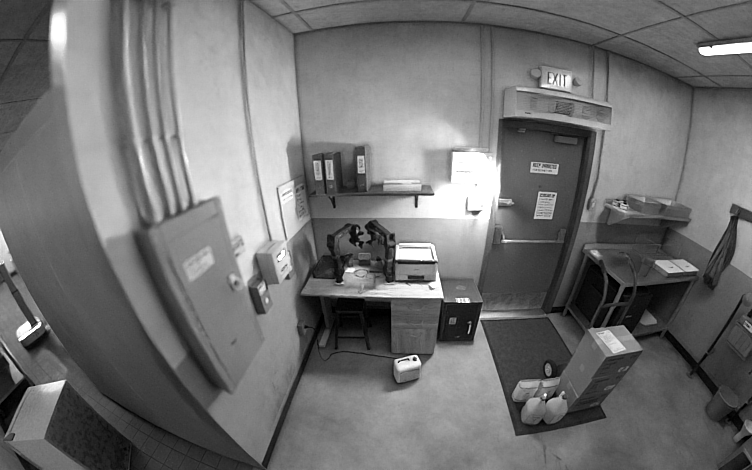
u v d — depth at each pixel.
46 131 0.373
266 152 1.512
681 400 1.135
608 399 1.469
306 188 2.244
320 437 1.540
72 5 0.221
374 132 1.987
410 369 1.910
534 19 1.240
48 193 0.474
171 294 0.714
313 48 1.711
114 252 0.563
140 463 1.052
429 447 1.448
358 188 1.942
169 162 0.726
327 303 2.534
